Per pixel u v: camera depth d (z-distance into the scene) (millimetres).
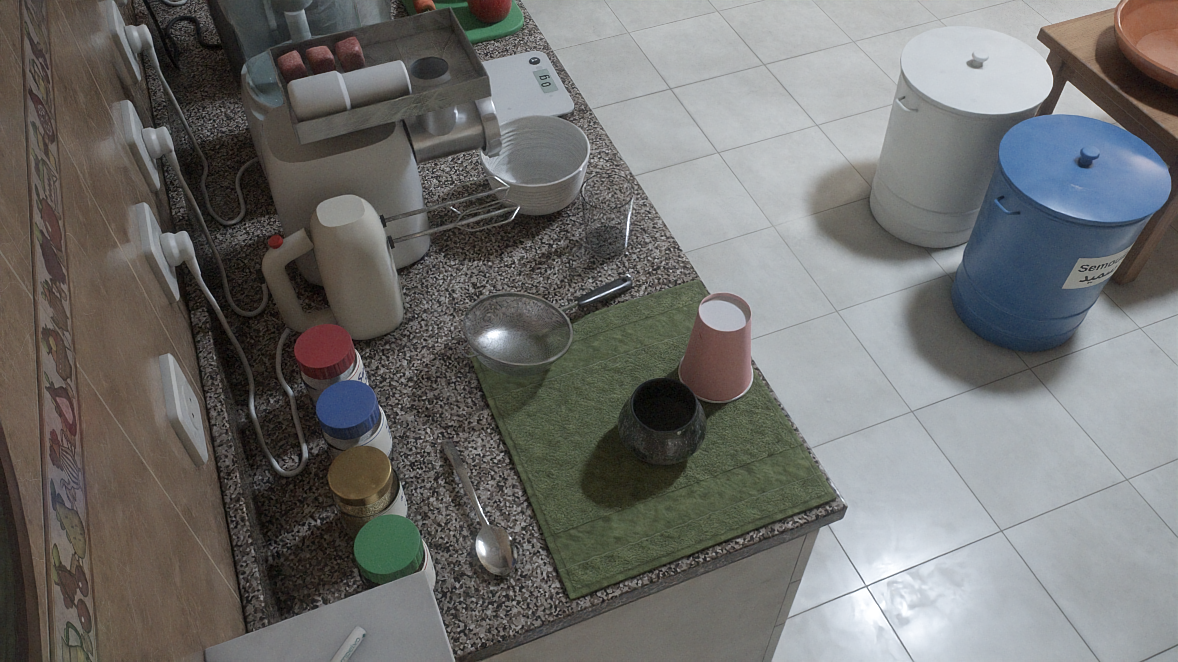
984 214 2202
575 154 1358
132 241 934
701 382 1125
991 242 2186
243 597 907
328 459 1097
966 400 2244
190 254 1026
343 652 699
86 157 847
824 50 3128
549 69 1535
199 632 718
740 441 1104
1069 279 2117
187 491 828
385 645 713
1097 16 2445
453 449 1098
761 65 3079
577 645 1048
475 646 958
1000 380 2280
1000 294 2234
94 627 503
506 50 1600
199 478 896
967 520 2047
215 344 1117
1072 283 2127
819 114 2919
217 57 1592
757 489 1064
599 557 1013
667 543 1023
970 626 1899
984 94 2225
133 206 998
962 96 2224
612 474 1077
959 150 2292
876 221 2624
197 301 1144
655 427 1102
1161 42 2348
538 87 1506
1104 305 2427
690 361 1123
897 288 2468
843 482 2107
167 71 1553
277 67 1159
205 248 1312
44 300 594
